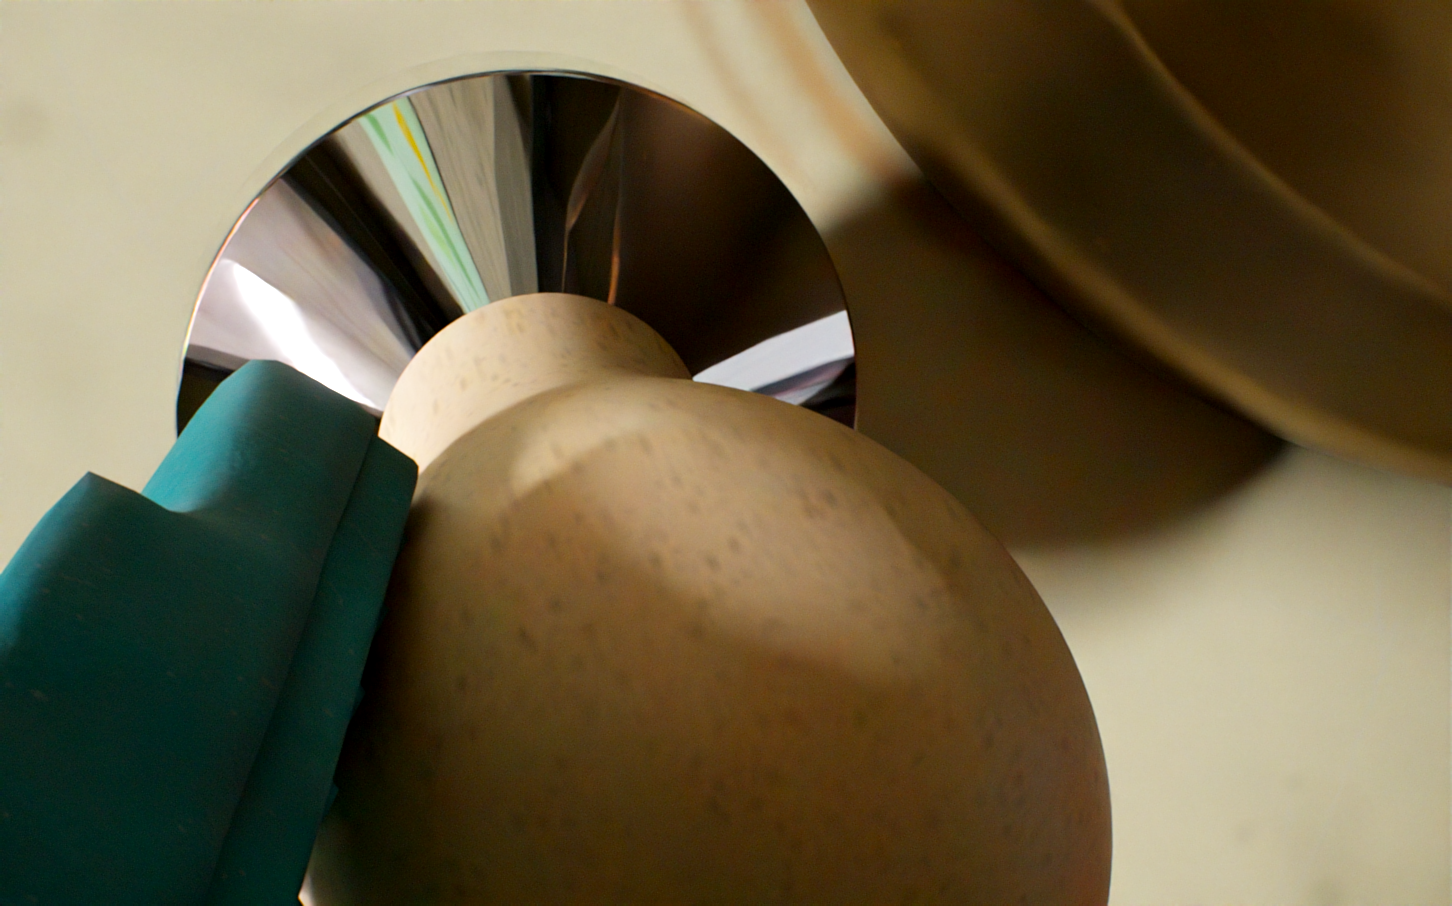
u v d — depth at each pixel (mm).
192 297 173
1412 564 254
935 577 102
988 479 240
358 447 106
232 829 73
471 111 170
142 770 71
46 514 84
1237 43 187
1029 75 209
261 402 104
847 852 95
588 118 172
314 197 169
